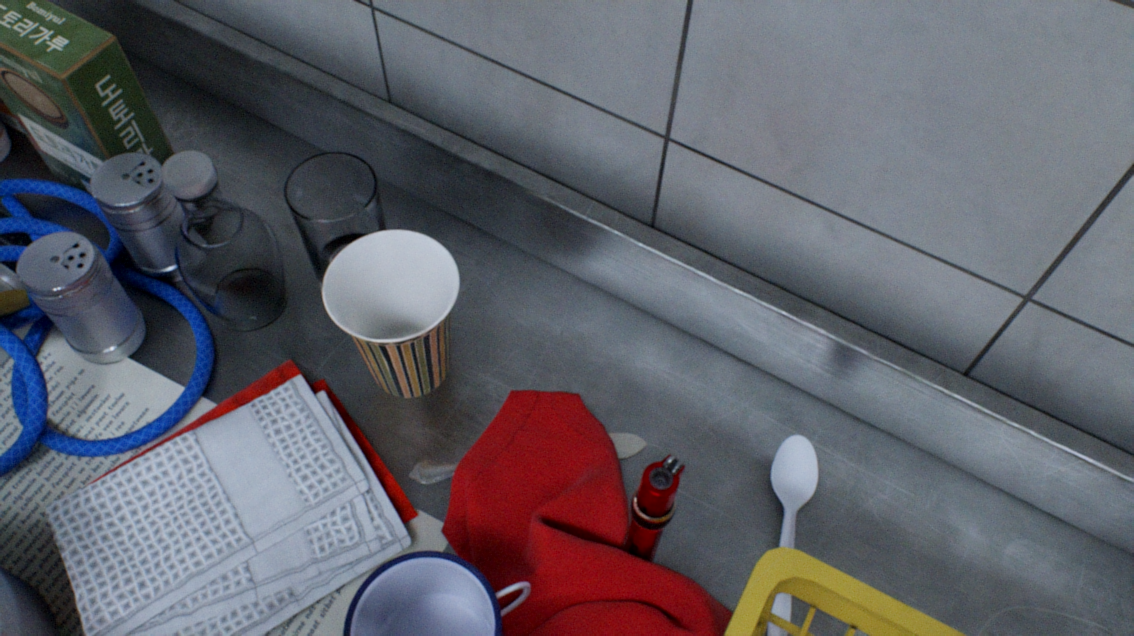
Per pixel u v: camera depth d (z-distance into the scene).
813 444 0.670
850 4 0.475
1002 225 0.530
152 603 0.563
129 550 0.578
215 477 0.605
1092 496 0.606
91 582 0.563
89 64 0.623
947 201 0.538
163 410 0.669
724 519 0.638
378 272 0.646
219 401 0.674
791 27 0.505
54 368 0.684
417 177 0.756
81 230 0.753
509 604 0.585
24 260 0.617
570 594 0.585
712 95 0.573
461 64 0.680
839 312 0.665
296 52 0.786
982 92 0.473
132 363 0.689
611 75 0.606
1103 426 0.610
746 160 0.600
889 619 0.476
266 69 0.754
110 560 0.573
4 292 0.650
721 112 0.579
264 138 0.813
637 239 0.665
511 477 0.641
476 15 0.632
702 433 0.672
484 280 0.739
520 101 0.677
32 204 0.766
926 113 0.501
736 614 0.475
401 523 0.614
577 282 0.740
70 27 0.634
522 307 0.726
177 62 0.826
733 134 0.588
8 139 0.795
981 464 0.644
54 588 0.599
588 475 0.633
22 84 0.657
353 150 0.778
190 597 0.571
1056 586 0.620
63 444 0.640
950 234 0.556
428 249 0.629
